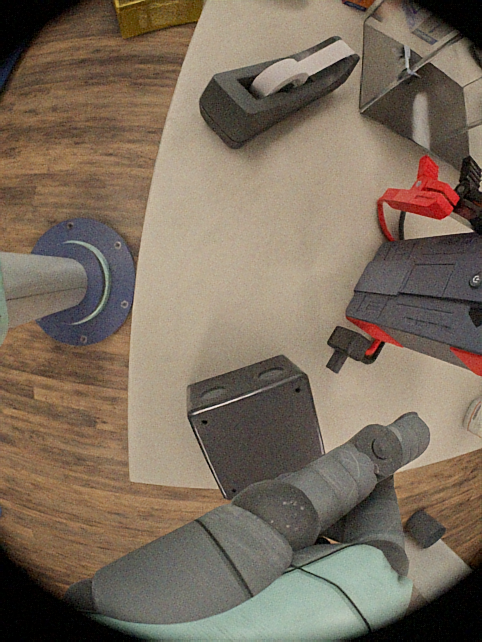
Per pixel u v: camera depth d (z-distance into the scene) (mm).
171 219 266
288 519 53
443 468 1577
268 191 279
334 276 300
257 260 284
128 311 1083
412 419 86
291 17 257
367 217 300
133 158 1063
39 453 1101
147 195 1092
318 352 305
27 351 1058
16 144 940
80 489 1154
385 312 239
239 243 279
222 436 231
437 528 1338
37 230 1018
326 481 64
